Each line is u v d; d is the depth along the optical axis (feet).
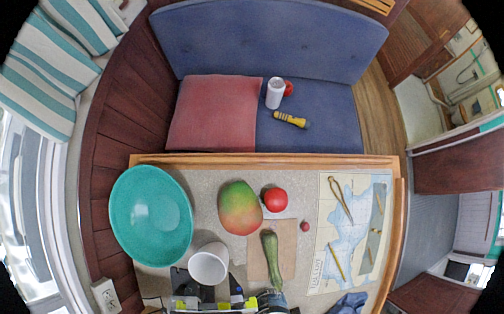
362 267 1.196
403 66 3.190
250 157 1.281
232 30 1.554
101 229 0.979
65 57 0.310
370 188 1.330
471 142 1.273
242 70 2.273
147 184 1.267
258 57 2.013
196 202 1.333
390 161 1.264
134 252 1.004
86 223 0.796
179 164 1.372
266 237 1.162
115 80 1.107
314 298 1.173
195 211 1.321
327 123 2.365
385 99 4.120
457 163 1.848
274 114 2.233
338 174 1.355
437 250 3.160
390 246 1.226
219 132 1.915
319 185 1.343
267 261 1.170
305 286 1.201
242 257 1.259
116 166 1.267
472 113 2.190
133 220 1.200
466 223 2.454
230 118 1.914
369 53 1.599
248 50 1.899
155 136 2.015
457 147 1.831
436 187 2.652
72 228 0.647
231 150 2.000
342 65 1.943
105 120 1.076
